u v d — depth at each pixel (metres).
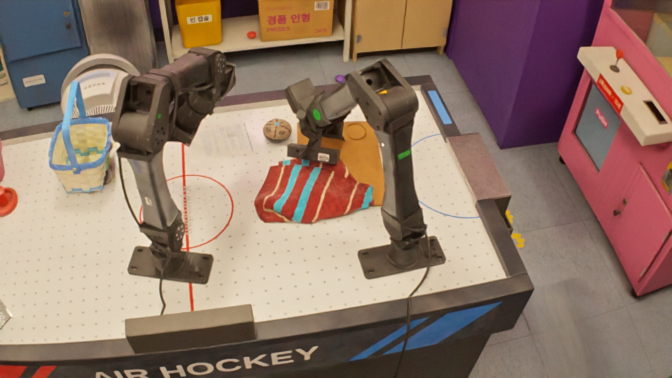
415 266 1.272
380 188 1.435
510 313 1.284
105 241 1.301
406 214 1.178
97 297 1.197
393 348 1.275
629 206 2.047
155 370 1.146
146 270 1.240
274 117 1.606
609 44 2.050
